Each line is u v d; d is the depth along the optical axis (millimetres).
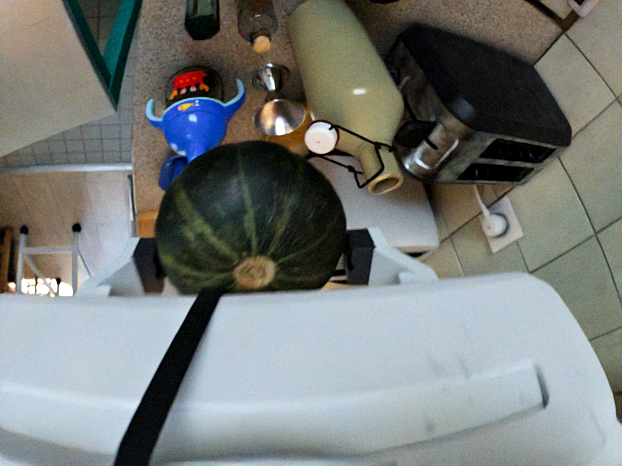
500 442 63
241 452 65
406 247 637
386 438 69
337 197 134
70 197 1909
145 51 375
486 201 666
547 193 540
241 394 75
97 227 2291
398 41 432
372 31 436
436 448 64
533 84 468
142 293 136
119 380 73
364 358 86
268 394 76
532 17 433
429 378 81
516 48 495
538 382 79
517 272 117
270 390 77
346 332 93
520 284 110
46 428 58
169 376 67
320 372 82
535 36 472
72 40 334
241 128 554
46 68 350
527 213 580
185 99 382
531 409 73
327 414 75
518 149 482
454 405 76
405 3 400
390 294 106
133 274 129
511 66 464
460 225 730
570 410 68
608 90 410
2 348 71
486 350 87
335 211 131
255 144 123
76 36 332
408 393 80
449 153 414
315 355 86
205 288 104
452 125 383
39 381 67
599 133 438
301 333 92
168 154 560
